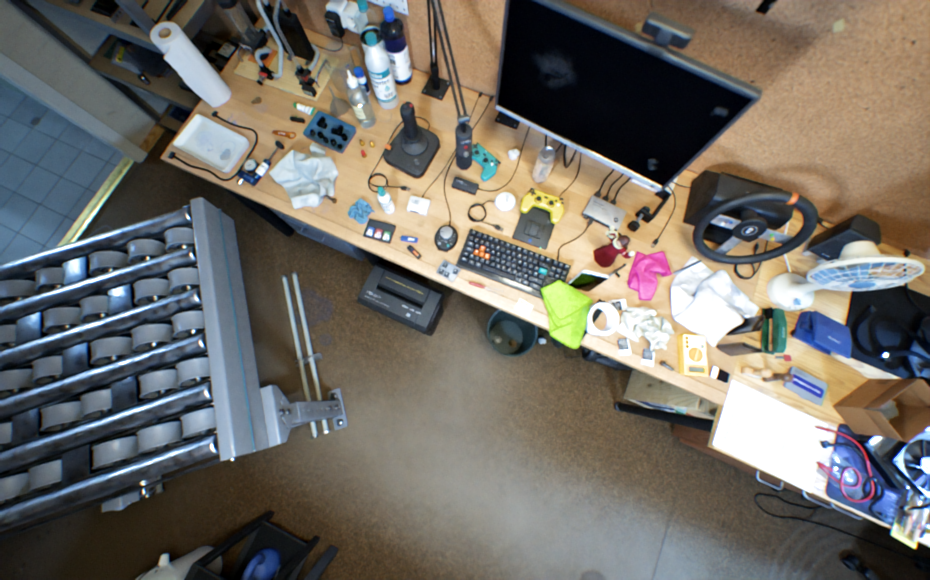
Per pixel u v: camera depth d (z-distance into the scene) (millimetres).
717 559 1560
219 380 1000
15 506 925
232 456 941
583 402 1720
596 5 855
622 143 845
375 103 1257
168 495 1648
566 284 1051
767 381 1004
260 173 1174
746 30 774
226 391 994
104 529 1618
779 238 958
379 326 1819
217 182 1192
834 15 692
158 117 1969
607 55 682
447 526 1603
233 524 1616
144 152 2050
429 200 1148
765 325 1050
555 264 1073
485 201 1163
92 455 1052
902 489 949
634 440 1677
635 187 1168
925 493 896
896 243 1107
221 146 1222
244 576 1301
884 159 896
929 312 1054
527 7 686
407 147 1162
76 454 969
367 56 1064
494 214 1152
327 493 1641
